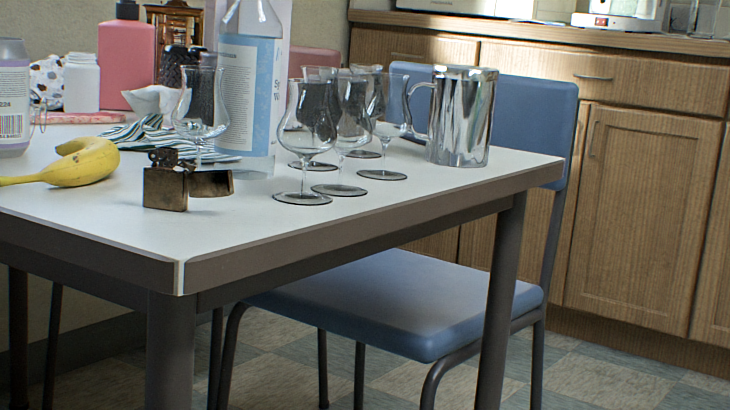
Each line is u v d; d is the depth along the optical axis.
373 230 0.844
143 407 2.021
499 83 1.580
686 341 2.446
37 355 2.087
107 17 2.068
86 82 1.249
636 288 2.486
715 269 2.355
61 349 2.144
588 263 2.551
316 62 1.907
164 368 0.707
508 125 1.582
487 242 2.716
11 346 1.920
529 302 1.518
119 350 2.303
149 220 0.735
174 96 1.210
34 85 1.307
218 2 1.318
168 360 0.705
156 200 0.770
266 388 2.172
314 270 0.855
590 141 2.451
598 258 2.533
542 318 1.570
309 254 0.763
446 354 1.310
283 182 0.928
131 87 1.328
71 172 0.811
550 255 1.569
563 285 2.600
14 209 0.734
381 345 1.309
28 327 2.054
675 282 2.417
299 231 0.748
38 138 1.059
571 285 2.581
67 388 2.083
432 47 2.710
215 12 1.320
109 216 0.737
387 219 0.862
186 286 0.646
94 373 2.174
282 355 2.378
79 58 1.243
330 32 2.799
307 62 1.917
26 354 1.937
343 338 2.534
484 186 1.033
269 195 0.863
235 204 0.815
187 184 0.761
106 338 2.259
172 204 0.768
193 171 0.770
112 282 0.734
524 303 1.503
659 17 2.611
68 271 0.763
